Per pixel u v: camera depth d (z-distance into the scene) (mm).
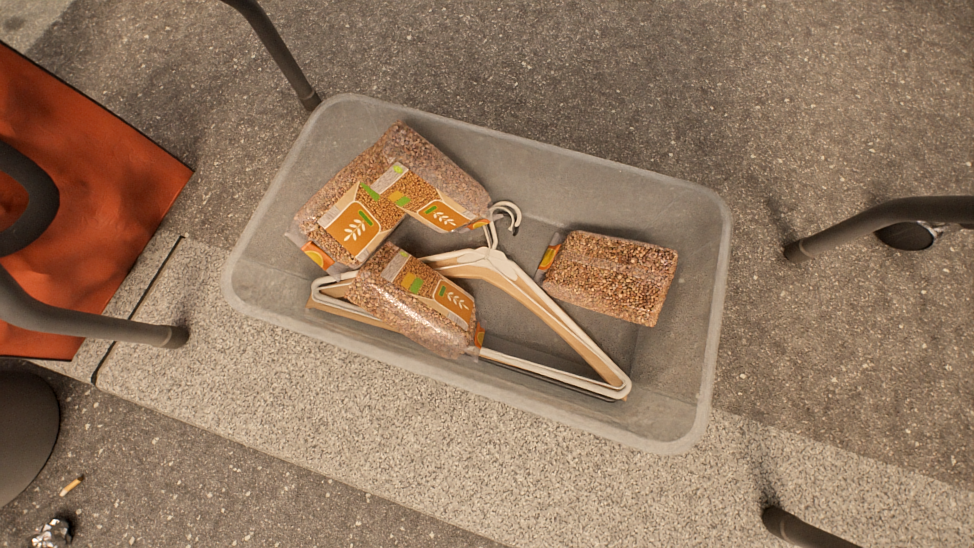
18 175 350
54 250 399
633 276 396
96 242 436
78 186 404
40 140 368
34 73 353
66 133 388
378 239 452
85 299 453
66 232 408
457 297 410
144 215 486
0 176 347
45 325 318
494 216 501
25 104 356
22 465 502
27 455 506
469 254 460
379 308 360
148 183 486
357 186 418
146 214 489
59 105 381
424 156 368
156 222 507
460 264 452
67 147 390
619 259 410
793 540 360
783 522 372
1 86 332
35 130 364
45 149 372
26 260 377
